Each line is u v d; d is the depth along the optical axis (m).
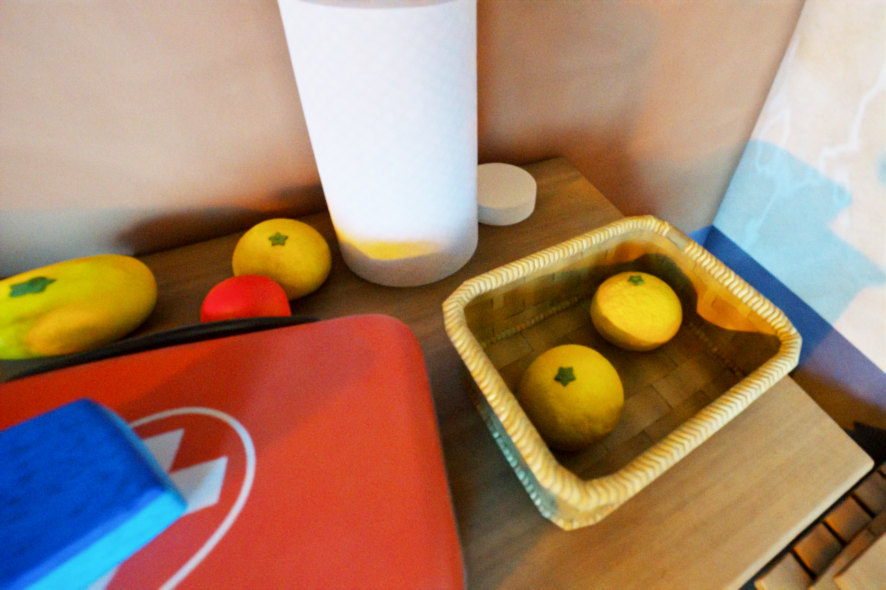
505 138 0.539
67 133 0.340
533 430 0.253
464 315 0.308
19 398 0.238
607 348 0.380
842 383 0.782
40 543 0.176
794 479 0.317
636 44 0.552
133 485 0.184
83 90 0.329
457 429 0.322
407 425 0.239
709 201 0.877
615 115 0.608
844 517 0.621
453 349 0.369
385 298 0.399
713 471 0.317
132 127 0.350
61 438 0.197
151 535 0.193
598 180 0.673
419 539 0.200
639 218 0.395
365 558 0.192
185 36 0.332
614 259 0.415
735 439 0.336
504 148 0.548
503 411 0.258
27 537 0.178
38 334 0.308
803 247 0.781
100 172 0.360
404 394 0.251
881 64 0.599
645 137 0.666
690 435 0.258
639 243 0.415
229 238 0.431
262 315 0.314
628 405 0.344
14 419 0.232
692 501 0.301
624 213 0.759
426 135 0.322
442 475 0.233
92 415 0.203
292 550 0.192
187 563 0.190
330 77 0.286
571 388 0.291
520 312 0.402
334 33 0.266
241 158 0.405
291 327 0.279
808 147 0.724
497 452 0.313
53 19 0.308
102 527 0.177
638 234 0.409
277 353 0.262
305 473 0.215
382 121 0.304
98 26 0.314
